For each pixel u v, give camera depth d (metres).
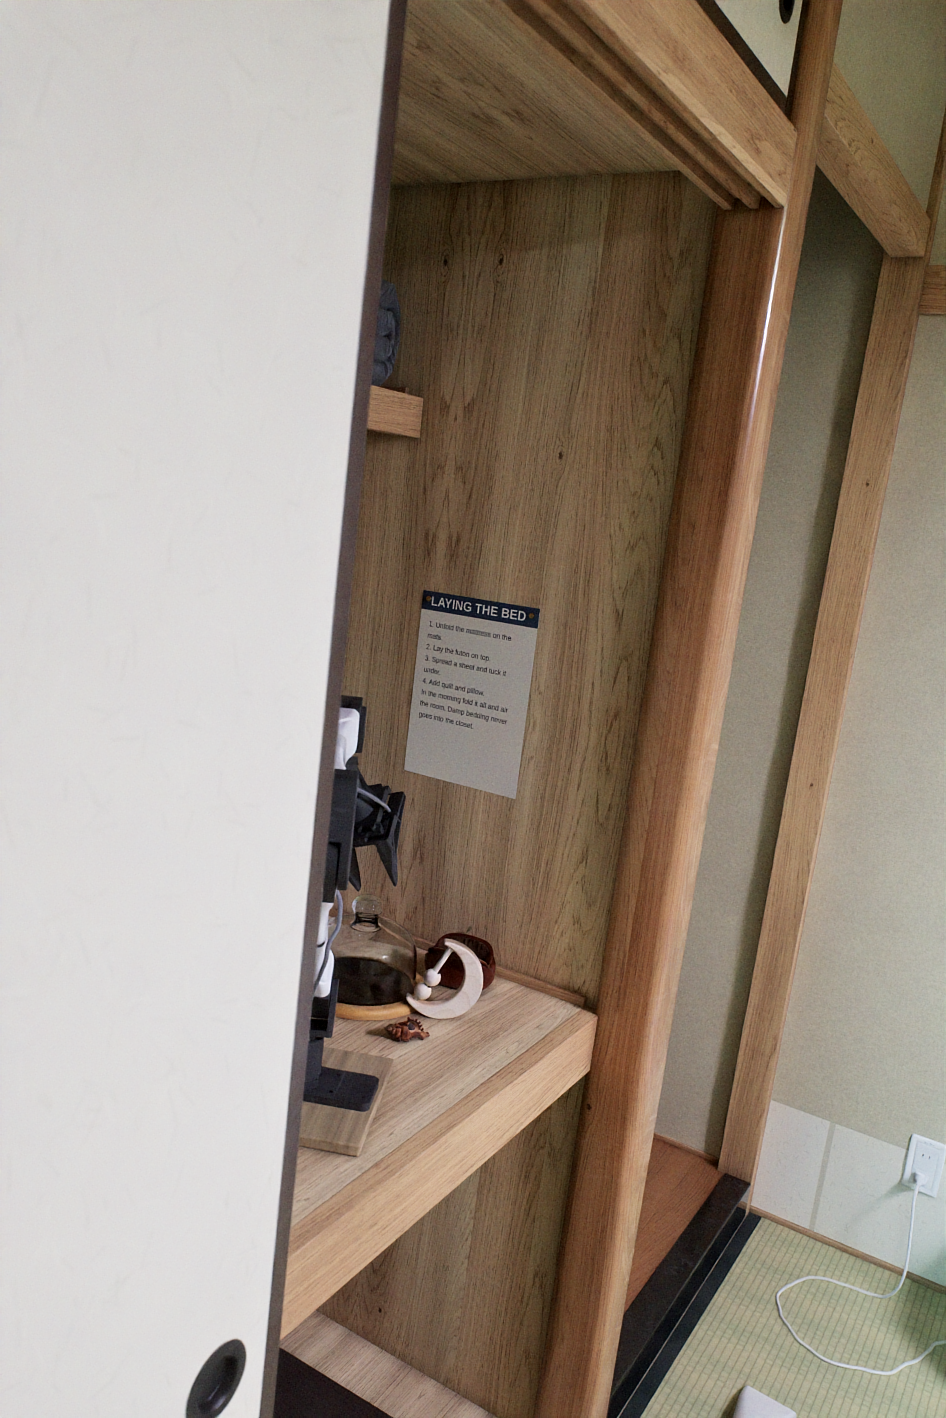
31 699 0.603
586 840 1.685
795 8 1.339
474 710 1.762
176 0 0.591
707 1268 2.310
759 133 1.286
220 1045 0.803
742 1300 2.267
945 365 2.167
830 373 2.276
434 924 1.851
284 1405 1.856
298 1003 0.874
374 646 1.852
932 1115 2.338
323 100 0.699
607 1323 1.748
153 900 0.714
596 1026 1.687
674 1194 2.455
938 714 2.244
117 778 0.667
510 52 1.176
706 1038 2.582
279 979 0.848
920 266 2.135
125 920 0.697
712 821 2.516
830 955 2.413
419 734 1.823
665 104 1.145
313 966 0.881
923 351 2.185
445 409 1.730
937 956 2.297
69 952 0.663
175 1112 0.776
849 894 2.377
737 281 1.452
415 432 1.747
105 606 0.633
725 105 1.189
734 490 1.486
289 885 0.835
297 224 0.701
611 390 1.584
